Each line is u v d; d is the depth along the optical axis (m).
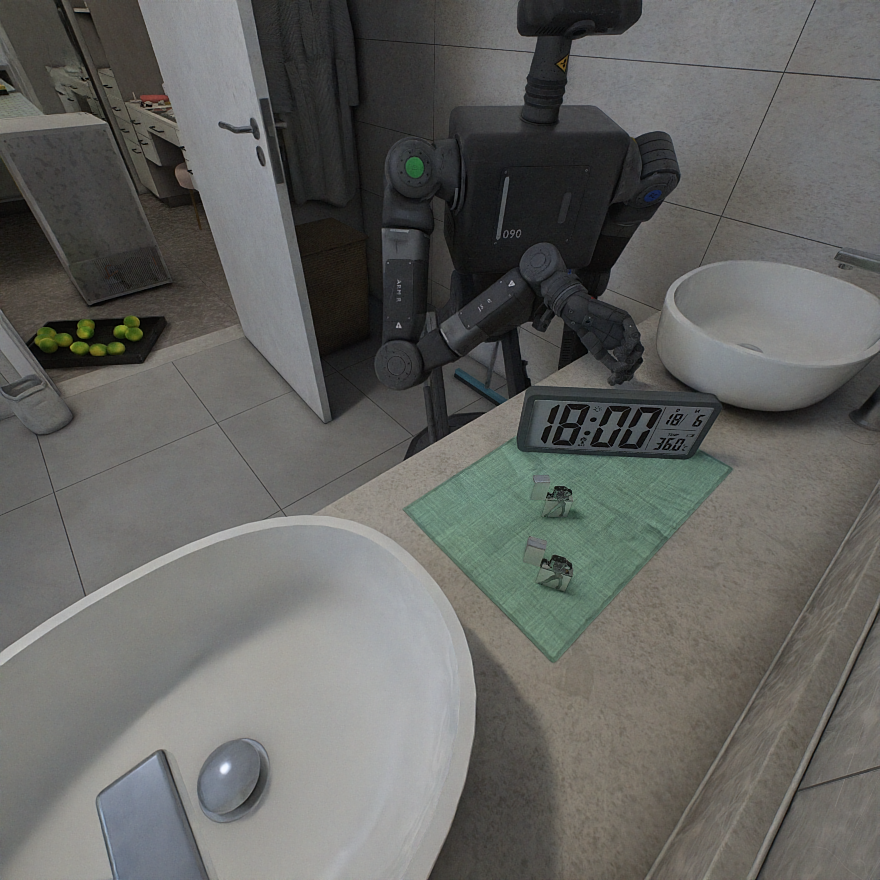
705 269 0.871
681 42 1.097
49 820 0.348
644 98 1.209
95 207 2.395
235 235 1.765
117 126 3.861
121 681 0.406
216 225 1.920
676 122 1.178
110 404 1.983
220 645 0.444
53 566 1.406
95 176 2.331
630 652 0.468
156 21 1.452
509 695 0.437
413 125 1.892
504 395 2.070
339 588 0.467
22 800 0.348
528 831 0.364
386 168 0.739
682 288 0.843
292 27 1.731
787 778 0.311
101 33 3.120
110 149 2.315
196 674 0.426
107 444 1.801
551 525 0.582
